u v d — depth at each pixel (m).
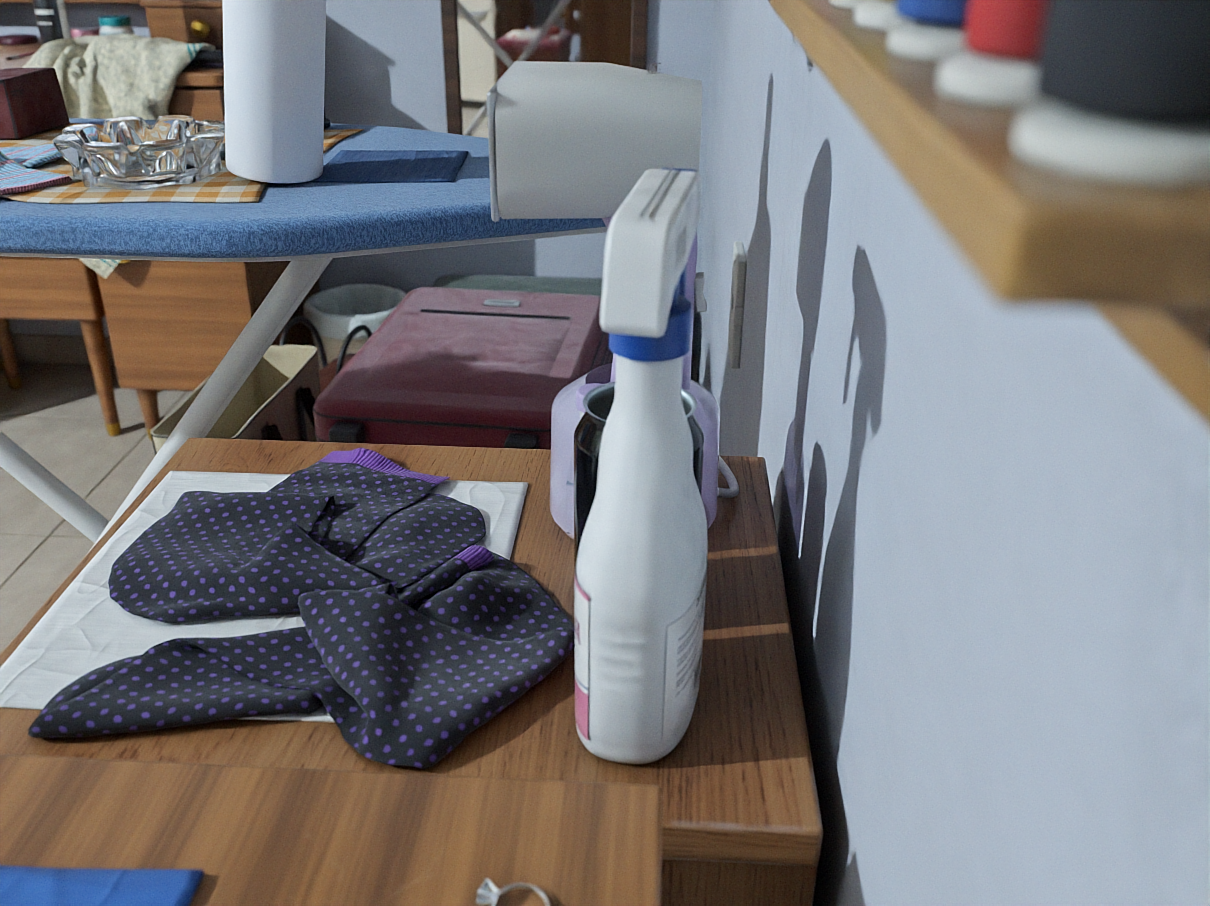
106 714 0.510
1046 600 0.248
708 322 2.055
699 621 0.501
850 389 0.510
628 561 0.455
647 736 0.488
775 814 0.474
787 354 0.766
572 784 0.433
